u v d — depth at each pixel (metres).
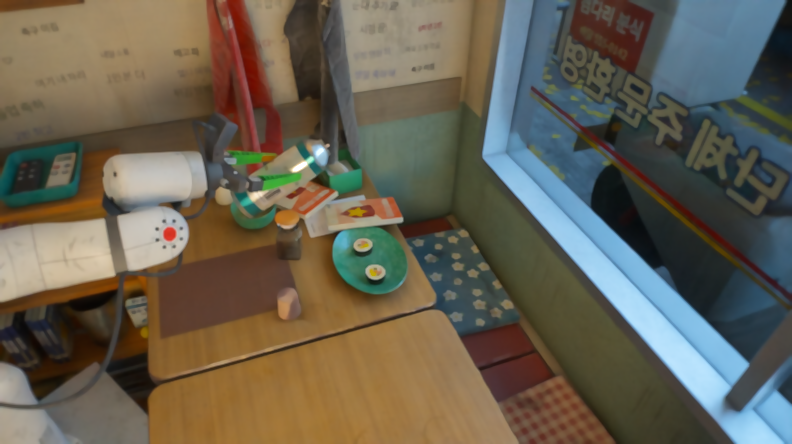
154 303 1.149
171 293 1.170
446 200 1.843
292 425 0.936
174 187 0.760
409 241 1.705
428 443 0.914
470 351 1.409
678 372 0.995
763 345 0.859
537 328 1.467
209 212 1.391
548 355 1.406
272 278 1.209
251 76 1.312
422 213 1.842
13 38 1.092
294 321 1.116
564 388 1.298
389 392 0.990
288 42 1.303
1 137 1.205
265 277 1.212
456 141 1.692
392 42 1.400
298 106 1.408
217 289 1.181
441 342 1.079
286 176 0.900
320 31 1.293
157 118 1.307
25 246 0.618
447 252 1.668
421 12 1.376
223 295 1.168
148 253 0.682
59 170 1.183
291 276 1.215
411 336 1.090
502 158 1.554
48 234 0.633
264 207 0.957
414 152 1.660
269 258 1.260
